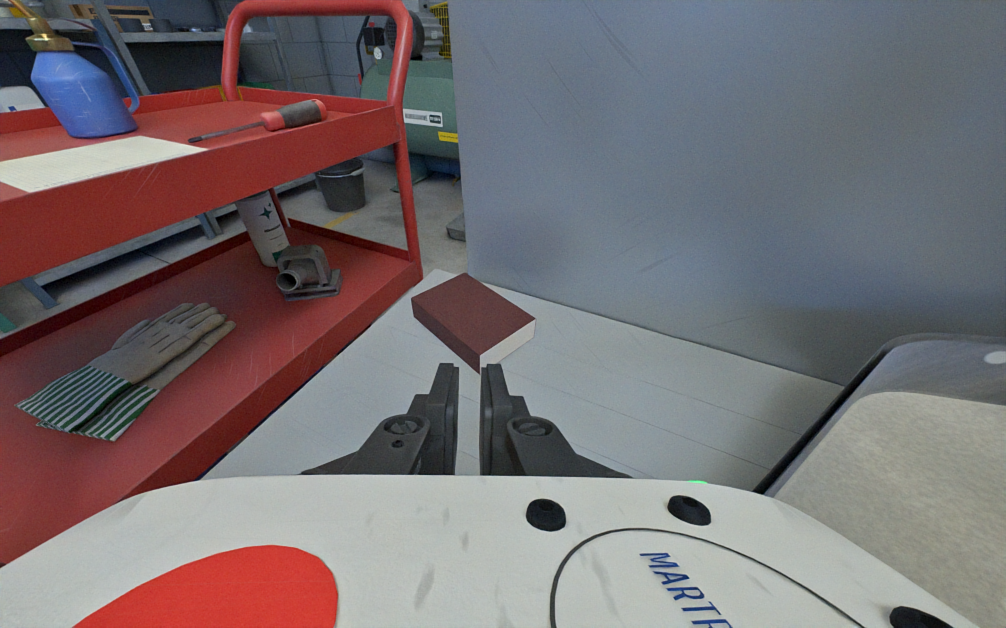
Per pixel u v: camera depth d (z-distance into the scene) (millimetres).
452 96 1820
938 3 153
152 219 323
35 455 428
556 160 271
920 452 200
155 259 1665
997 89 160
